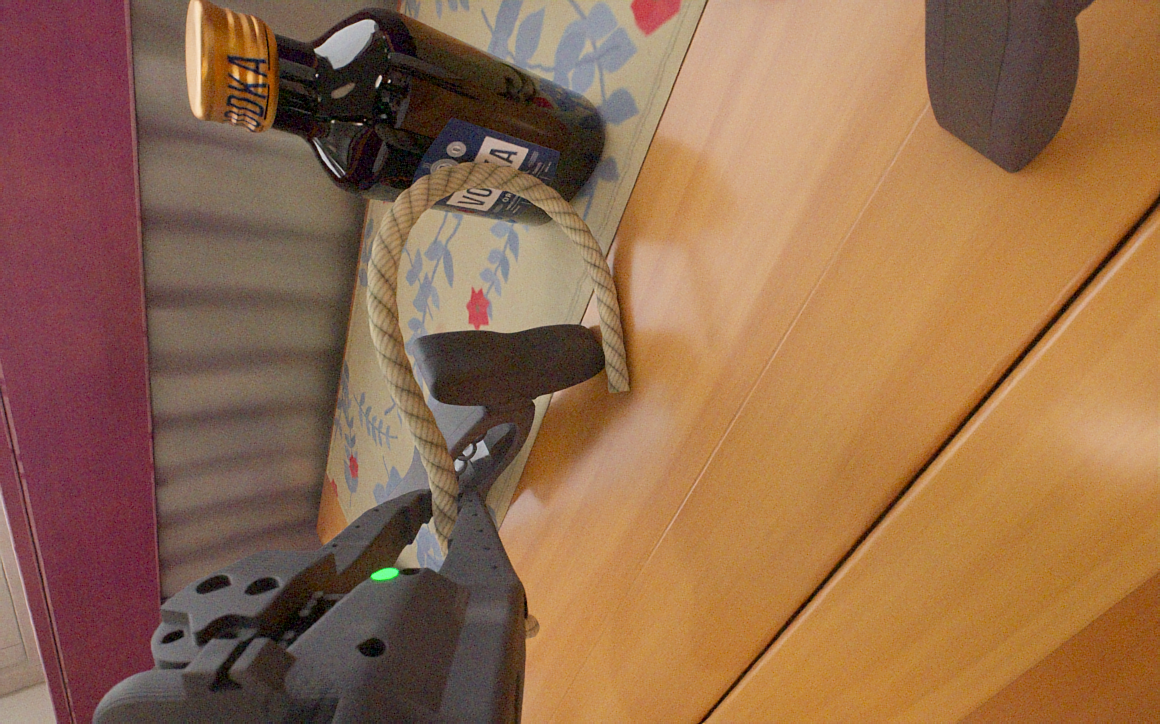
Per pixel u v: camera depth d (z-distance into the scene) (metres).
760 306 0.165
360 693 0.074
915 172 0.131
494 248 0.278
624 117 0.203
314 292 0.447
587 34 0.215
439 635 0.090
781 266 0.159
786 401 0.160
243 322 0.432
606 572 0.227
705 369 0.182
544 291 0.247
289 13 0.335
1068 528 0.113
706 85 0.175
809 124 0.150
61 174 0.302
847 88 0.142
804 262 0.154
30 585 0.430
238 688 0.073
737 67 0.166
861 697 0.149
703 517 0.186
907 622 0.138
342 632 0.084
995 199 0.120
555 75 0.232
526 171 0.195
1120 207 0.105
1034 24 0.070
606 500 0.224
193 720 0.074
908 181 0.132
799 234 0.154
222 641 0.077
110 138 0.306
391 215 0.157
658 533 0.203
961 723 0.131
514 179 0.185
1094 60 0.106
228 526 0.538
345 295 0.467
